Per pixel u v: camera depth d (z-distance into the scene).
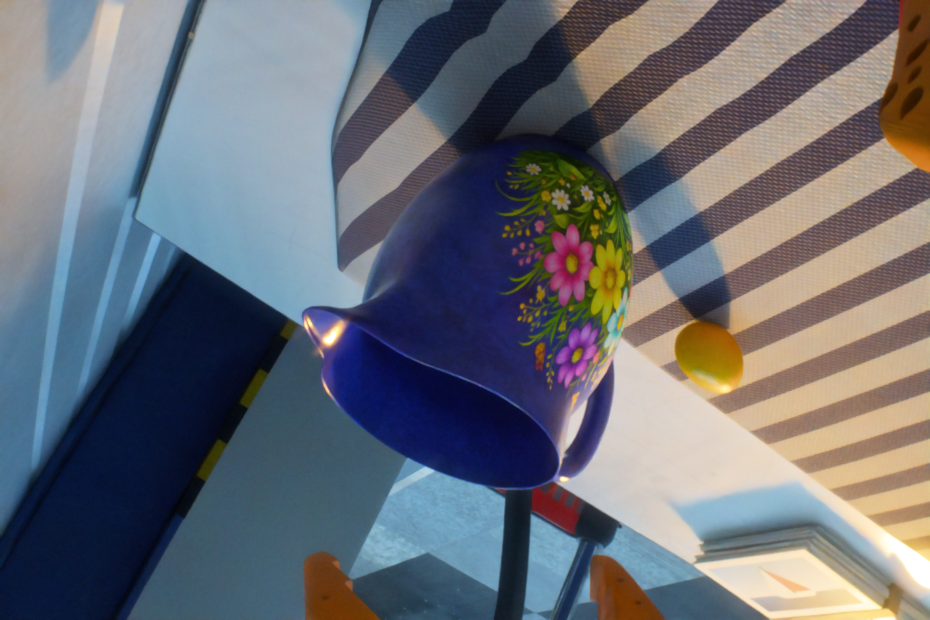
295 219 0.550
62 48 0.306
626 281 0.391
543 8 0.362
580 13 0.357
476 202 0.372
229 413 1.241
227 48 0.457
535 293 0.357
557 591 3.629
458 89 0.414
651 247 0.446
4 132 0.300
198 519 1.346
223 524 1.358
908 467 0.497
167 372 1.226
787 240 0.407
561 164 0.391
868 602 0.602
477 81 0.406
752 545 0.621
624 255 0.391
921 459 0.487
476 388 0.439
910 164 0.348
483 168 0.387
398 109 0.440
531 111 0.408
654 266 0.455
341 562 1.407
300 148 0.496
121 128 0.462
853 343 0.440
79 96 0.377
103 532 1.125
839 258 0.402
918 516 0.531
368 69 0.428
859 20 0.311
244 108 0.488
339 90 0.450
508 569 0.885
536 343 0.356
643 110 0.383
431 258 0.363
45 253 0.463
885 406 0.466
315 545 1.400
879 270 0.397
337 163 0.492
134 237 0.720
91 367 0.948
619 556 3.142
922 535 0.545
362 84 0.438
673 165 0.400
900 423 0.471
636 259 0.457
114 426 1.175
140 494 1.159
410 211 0.390
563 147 0.405
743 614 3.141
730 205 0.405
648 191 0.418
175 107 0.511
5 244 0.381
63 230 0.492
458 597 4.170
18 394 0.618
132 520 1.144
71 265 0.546
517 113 0.413
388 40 0.409
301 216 0.545
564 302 0.361
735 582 0.653
